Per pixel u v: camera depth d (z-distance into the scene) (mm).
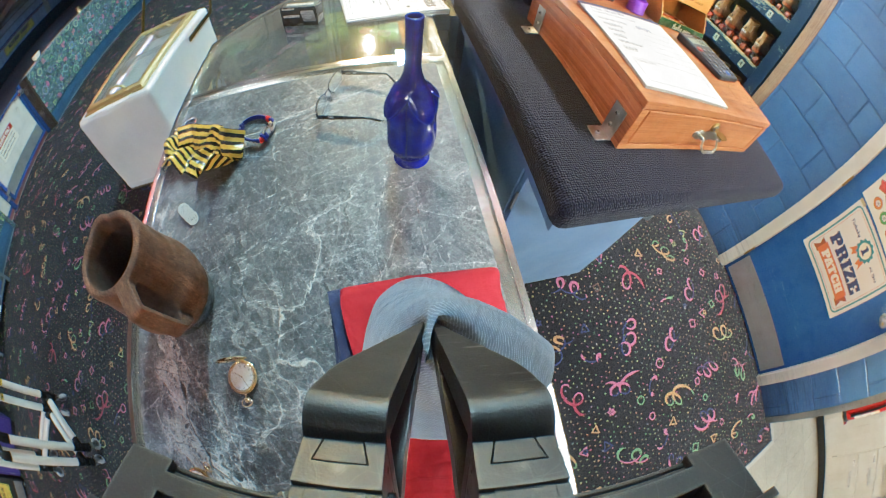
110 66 2100
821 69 704
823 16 541
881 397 423
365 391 69
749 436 1201
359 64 628
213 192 463
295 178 488
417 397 183
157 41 1097
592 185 434
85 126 765
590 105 509
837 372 778
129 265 228
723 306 1550
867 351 592
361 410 63
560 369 1336
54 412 645
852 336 716
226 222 443
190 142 490
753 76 1156
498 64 543
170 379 331
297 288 415
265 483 299
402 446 90
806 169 981
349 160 512
